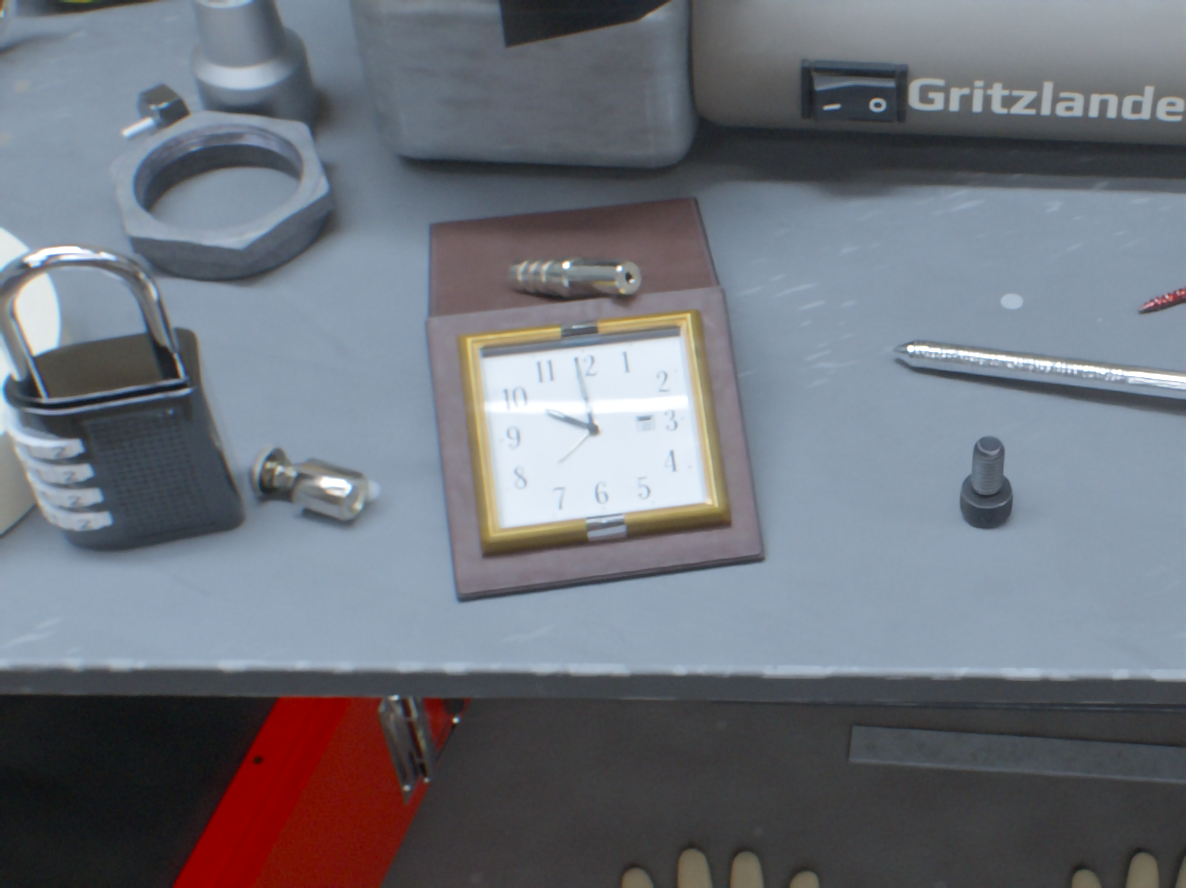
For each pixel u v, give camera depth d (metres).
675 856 1.235
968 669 0.492
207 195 0.576
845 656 0.491
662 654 0.488
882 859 1.244
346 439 0.523
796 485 0.524
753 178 0.597
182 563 0.495
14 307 0.448
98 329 0.541
